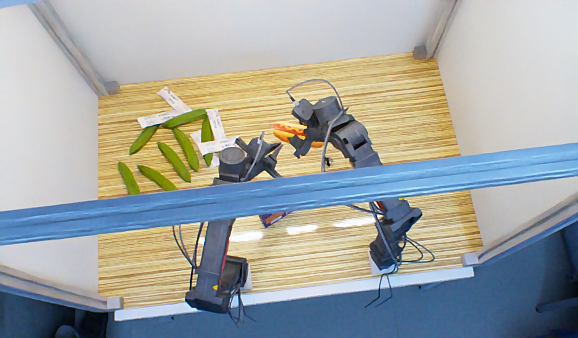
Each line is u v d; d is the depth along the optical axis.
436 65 1.869
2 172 1.132
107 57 1.691
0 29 1.181
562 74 1.071
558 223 1.094
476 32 1.493
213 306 1.175
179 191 0.703
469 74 1.588
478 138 1.580
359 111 1.813
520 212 1.356
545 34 1.116
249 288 1.597
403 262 1.635
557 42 1.072
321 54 1.833
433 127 1.788
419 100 1.823
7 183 1.149
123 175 1.711
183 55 1.735
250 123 1.804
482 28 1.448
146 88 1.855
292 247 1.655
